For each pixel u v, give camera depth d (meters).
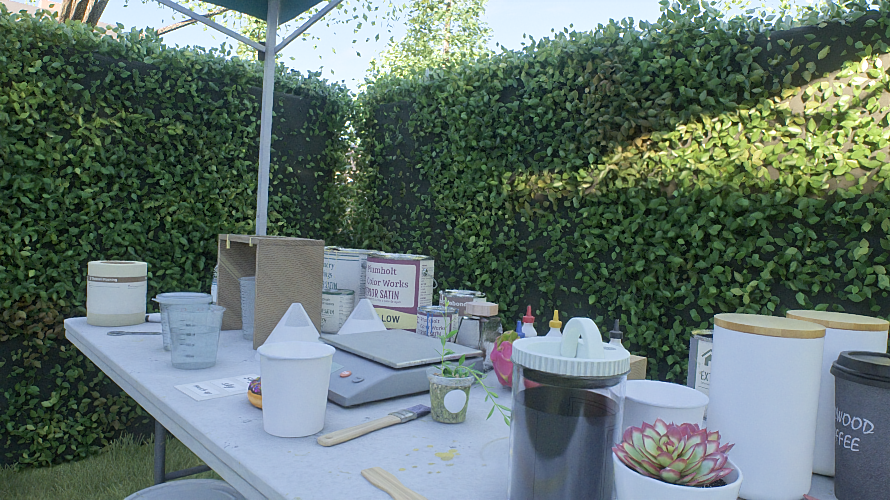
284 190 2.791
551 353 0.589
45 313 2.068
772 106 1.592
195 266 2.506
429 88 2.652
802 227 1.512
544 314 2.155
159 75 2.343
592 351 0.511
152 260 2.333
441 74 2.503
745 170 1.646
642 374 1.022
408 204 2.736
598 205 1.998
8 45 1.933
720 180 1.668
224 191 2.511
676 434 0.445
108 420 2.234
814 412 0.559
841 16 1.444
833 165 1.444
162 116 2.371
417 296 1.337
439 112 2.594
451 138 2.478
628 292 1.886
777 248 1.580
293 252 1.188
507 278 2.270
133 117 2.256
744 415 0.566
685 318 1.767
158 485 1.315
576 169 2.066
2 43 1.931
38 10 2.135
